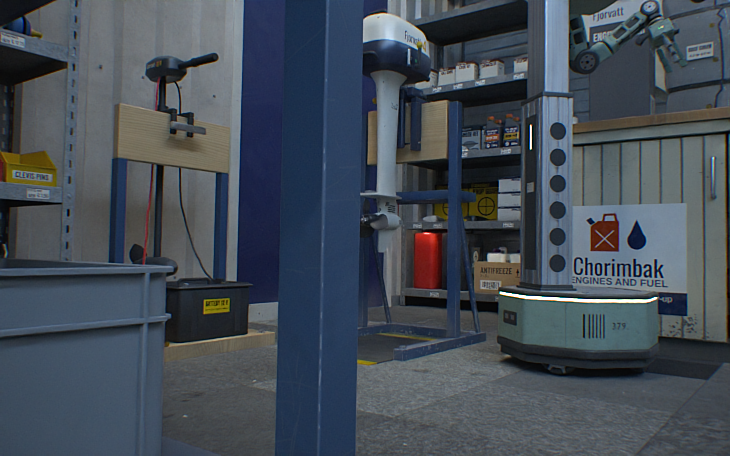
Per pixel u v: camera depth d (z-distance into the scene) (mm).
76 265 538
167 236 2814
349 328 514
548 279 2012
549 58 2059
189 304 2147
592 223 2493
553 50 2063
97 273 406
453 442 1236
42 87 2371
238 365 2001
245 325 2353
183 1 2900
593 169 2502
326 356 490
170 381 1747
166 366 1963
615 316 1872
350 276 516
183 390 1640
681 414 1485
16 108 2280
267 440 1228
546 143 2035
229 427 1312
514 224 3774
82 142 2462
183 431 1277
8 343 366
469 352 2340
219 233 2586
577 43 2451
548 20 2063
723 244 2212
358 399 1576
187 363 2020
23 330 368
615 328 1871
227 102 3082
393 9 4243
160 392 450
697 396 1678
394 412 1457
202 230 2973
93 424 407
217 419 1371
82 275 403
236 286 2311
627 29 2434
